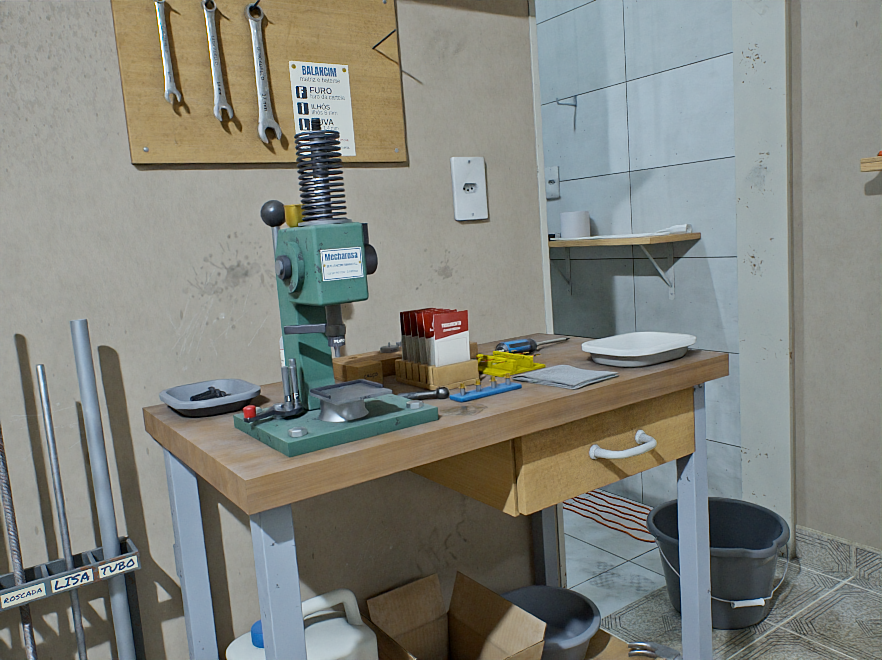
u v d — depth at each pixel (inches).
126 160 40.28
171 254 41.98
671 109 90.55
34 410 38.48
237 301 44.40
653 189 94.45
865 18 70.92
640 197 96.36
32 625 39.09
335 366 44.94
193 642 42.23
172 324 42.27
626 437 41.04
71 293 39.13
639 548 89.57
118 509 41.22
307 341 34.70
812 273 78.63
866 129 72.19
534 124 57.21
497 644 46.99
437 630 51.22
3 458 35.31
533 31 56.34
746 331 84.47
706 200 88.19
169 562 43.06
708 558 46.36
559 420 36.26
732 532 78.31
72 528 39.91
